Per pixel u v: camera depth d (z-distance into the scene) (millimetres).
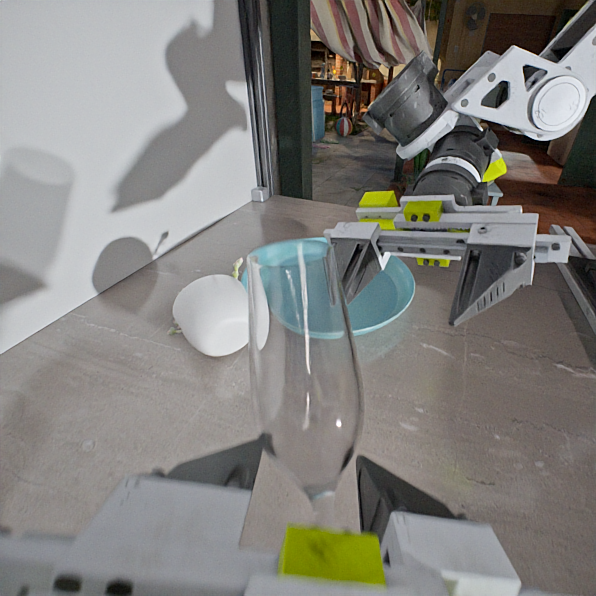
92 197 402
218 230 619
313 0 1287
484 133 310
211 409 303
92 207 404
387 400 323
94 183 401
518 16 6079
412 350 384
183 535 95
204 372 338
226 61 589
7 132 311
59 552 91
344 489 253
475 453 284
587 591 211
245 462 142
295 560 86
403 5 1276
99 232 419
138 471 254
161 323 395
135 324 391
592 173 3687
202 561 89
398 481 158
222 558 91
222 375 336
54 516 226
